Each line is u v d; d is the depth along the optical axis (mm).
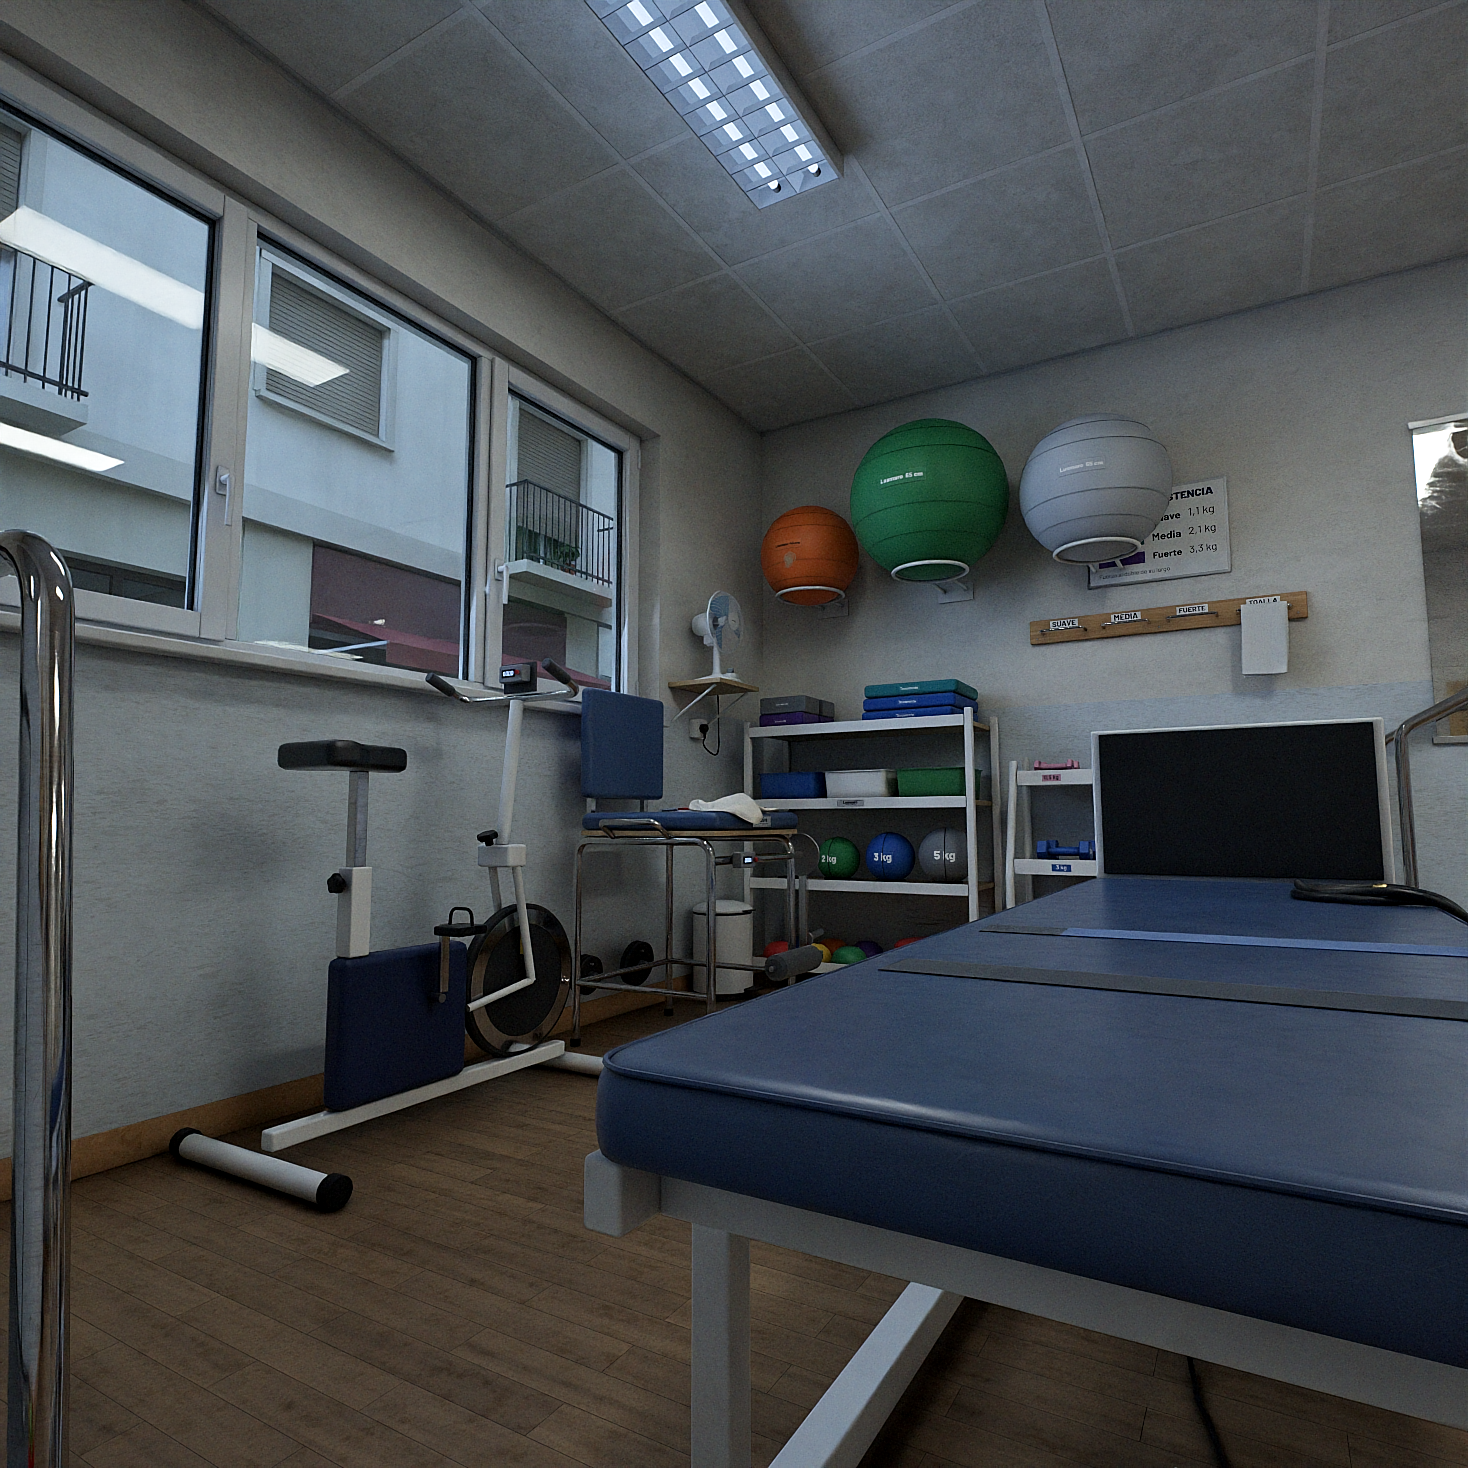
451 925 2117
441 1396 1121
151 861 1965
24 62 1906
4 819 1740
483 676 2947
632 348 3623
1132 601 3591
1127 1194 387
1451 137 2591
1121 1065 523
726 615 3722
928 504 3386
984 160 2674
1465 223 2966
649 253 3106
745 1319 784
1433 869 3035
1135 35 2249
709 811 2736
